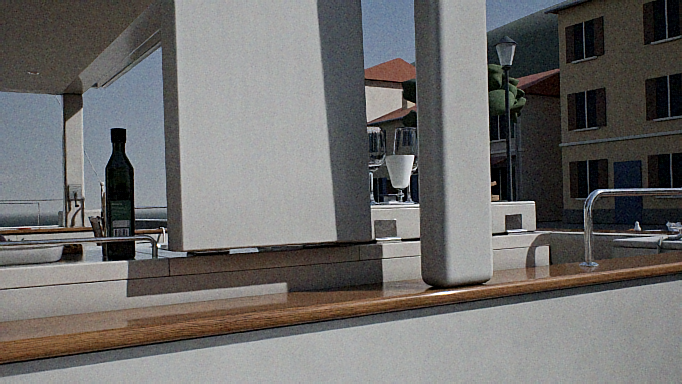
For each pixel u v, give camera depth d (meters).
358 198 1.582
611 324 1.866
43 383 1.086
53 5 3.428
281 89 1.490
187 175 1.363
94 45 4.283
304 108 1.518
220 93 1.412
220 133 1.406
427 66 1.550
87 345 1.100
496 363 1.628
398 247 1.724
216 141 1.400
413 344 1.493
